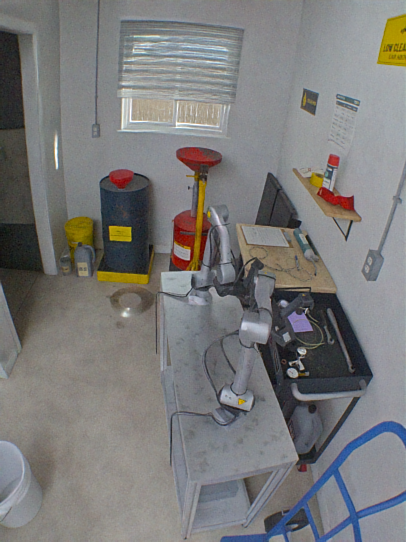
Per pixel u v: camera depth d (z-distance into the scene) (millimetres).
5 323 1947
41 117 2177
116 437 1785
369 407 1252
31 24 1723
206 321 1447
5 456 1322
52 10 1985
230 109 2679
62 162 2832
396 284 1154
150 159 2900
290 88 2573
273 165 2973
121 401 1996
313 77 2036
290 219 2283
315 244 2035
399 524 915
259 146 2871
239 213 3237
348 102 1544
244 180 3050
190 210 2997
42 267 2926
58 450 1635
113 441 1760
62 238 3059
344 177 1639
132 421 1892
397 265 1153
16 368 2031
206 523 1322
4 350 1923
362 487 1179
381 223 1279
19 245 2778
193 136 2770
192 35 2281
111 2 2096
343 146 1635
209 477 891
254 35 2315
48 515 1328
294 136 2493
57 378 2044
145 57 2357
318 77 1946
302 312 1567
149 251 3242
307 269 1785
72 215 3158
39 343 2257
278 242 1983
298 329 1489
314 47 1976
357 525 704
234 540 1369
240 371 891
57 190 2797
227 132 2793
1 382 1908
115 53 2345
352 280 1530
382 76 1193
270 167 2984
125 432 1823
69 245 3002
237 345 1351
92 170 2918
